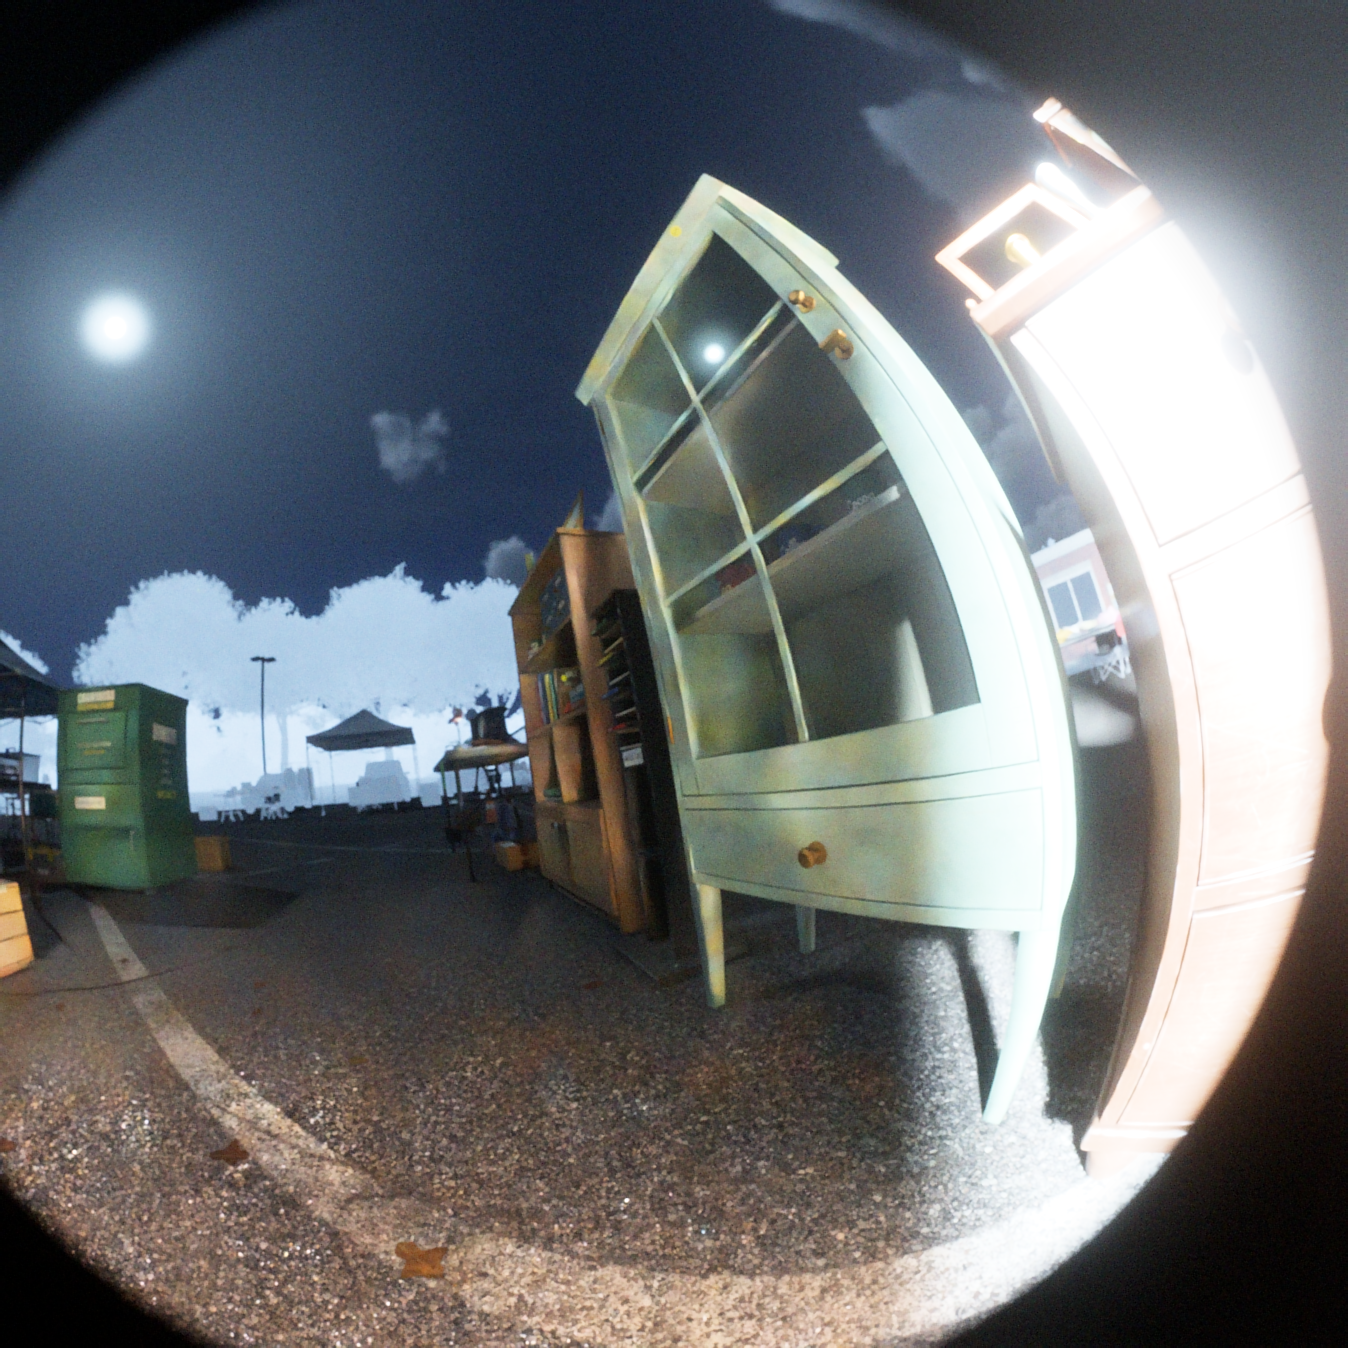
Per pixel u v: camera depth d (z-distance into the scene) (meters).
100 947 0.746
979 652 0.294
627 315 0.756
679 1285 0.111
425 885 2.194
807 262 0.355
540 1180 0.304
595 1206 0.251
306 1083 0.468
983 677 0.291
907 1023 0.426
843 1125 0.282
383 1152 0.334
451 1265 0.146
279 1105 0.384
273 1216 0.145
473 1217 0.230
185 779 2.315
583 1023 0.731
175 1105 0.271
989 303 0.131
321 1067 0.531
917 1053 0.346
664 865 0.968
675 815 1.005
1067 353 0.098
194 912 1.422
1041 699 0.232
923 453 0.311
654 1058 0.570
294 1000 0.795
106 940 0.820
